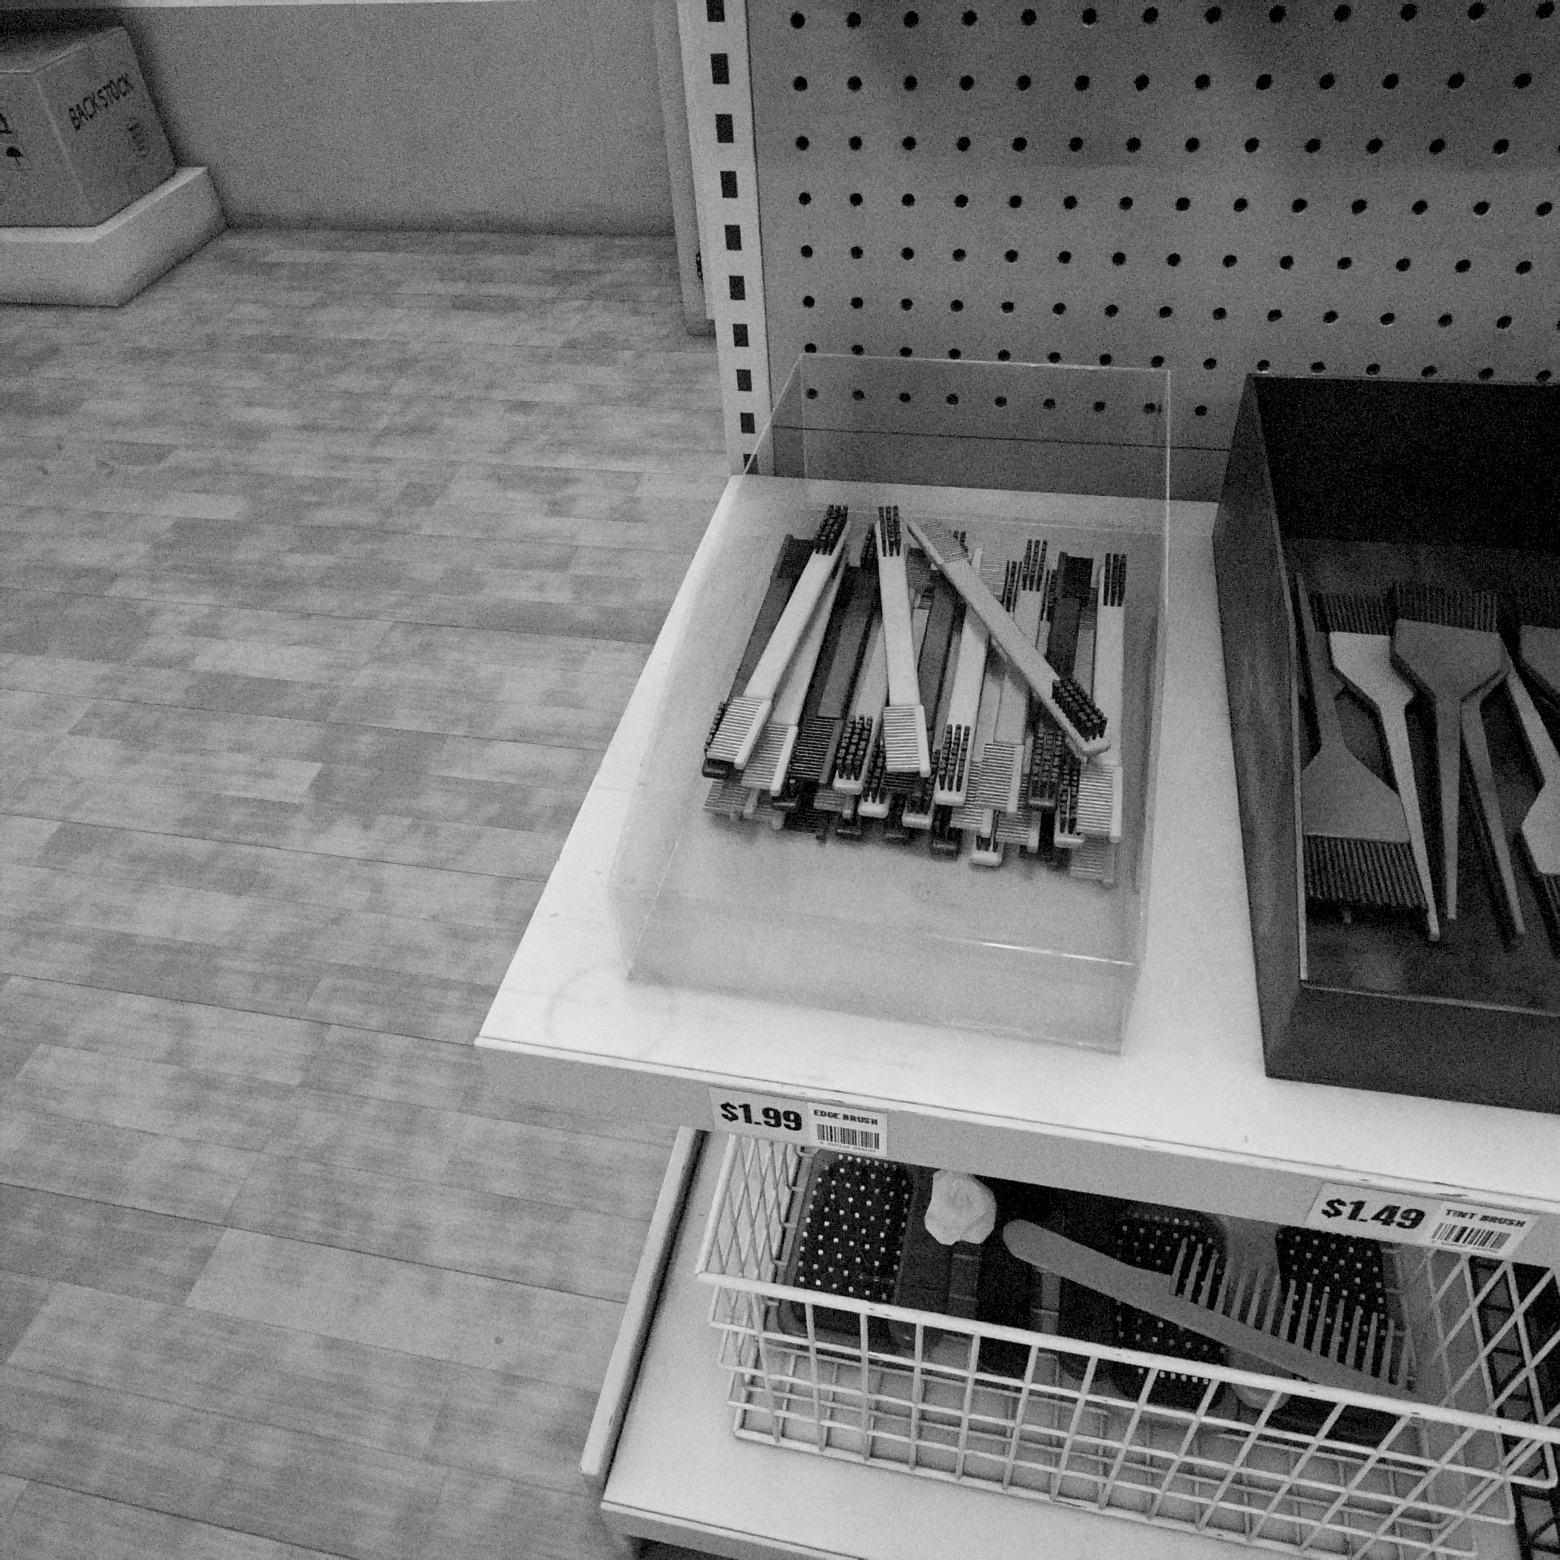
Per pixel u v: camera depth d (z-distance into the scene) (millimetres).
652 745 556
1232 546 580
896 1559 654
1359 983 437
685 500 1718
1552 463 585
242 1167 1013
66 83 2206
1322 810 479
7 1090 1081
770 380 682
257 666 1501
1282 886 418
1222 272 593
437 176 2447
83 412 2026
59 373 2140
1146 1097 414
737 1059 434
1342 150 547
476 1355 892
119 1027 1122
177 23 2350
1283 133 548
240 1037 1107
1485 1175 388
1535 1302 715
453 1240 957
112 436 1958
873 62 562
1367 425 589
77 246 2266
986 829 478
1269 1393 653
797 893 488
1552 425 573
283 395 2027
